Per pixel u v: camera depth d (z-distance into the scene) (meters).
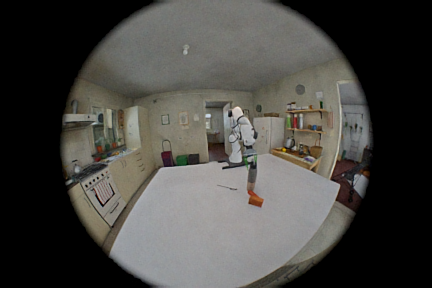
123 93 1.354
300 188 0.526
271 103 2.043
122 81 0.923
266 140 1.673
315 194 0.390
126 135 1.655
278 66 1.067
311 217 0.244
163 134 2.449
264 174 0.875
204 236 0.313
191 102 2.451
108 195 0.547
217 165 1.212
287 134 1.711
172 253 0.190
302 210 0.327
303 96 1.104
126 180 1.099
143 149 1.915
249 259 0.167
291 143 1.472
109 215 0.431
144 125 2.007
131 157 1.387
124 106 1.562
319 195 0.358
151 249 0.173
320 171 0.909
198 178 0.907
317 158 0.845
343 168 1.011
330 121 0.660
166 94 2.220
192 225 0.379
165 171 1.047
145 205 0.463
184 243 0.259
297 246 0.136
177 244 0.246
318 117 0.908
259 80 1.804
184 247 0.237
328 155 0.772
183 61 1.057
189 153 2.745
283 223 0.304
